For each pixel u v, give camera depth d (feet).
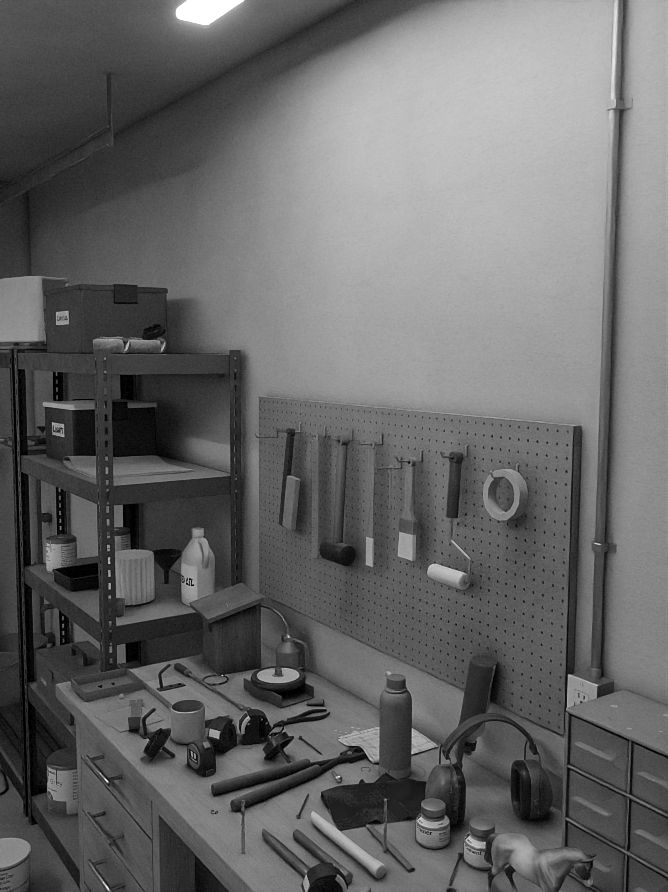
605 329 5.288
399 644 7.111
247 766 6.460
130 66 8.993
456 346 6.488
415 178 6.775
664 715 4.984
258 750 6.719
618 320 5.291
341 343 7.713
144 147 11.082
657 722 4.889
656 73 4.991
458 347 6.471
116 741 6.864
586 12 5.369
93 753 7.652
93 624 8.831
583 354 5.522
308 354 8.165
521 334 5.947
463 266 6.383
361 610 7.520
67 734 9.766
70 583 9.837
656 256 5.052
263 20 7.723
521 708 6.008
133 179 11.433
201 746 6.321
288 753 6.671
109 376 8.362
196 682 8.087
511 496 5.984
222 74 9.242
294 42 8.091
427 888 5.004
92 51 8.544
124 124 11.313
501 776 6.327
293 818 5.746
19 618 11.200
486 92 6.102
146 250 11.198
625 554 5.336
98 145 9.548
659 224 5.025
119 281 12.029
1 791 12.095
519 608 5.975
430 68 6.568
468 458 6.318
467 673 6.178
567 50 5.504
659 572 5.143
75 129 11.580
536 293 5.818
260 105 8.657
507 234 6.007
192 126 9.926
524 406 5.958
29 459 10.490
